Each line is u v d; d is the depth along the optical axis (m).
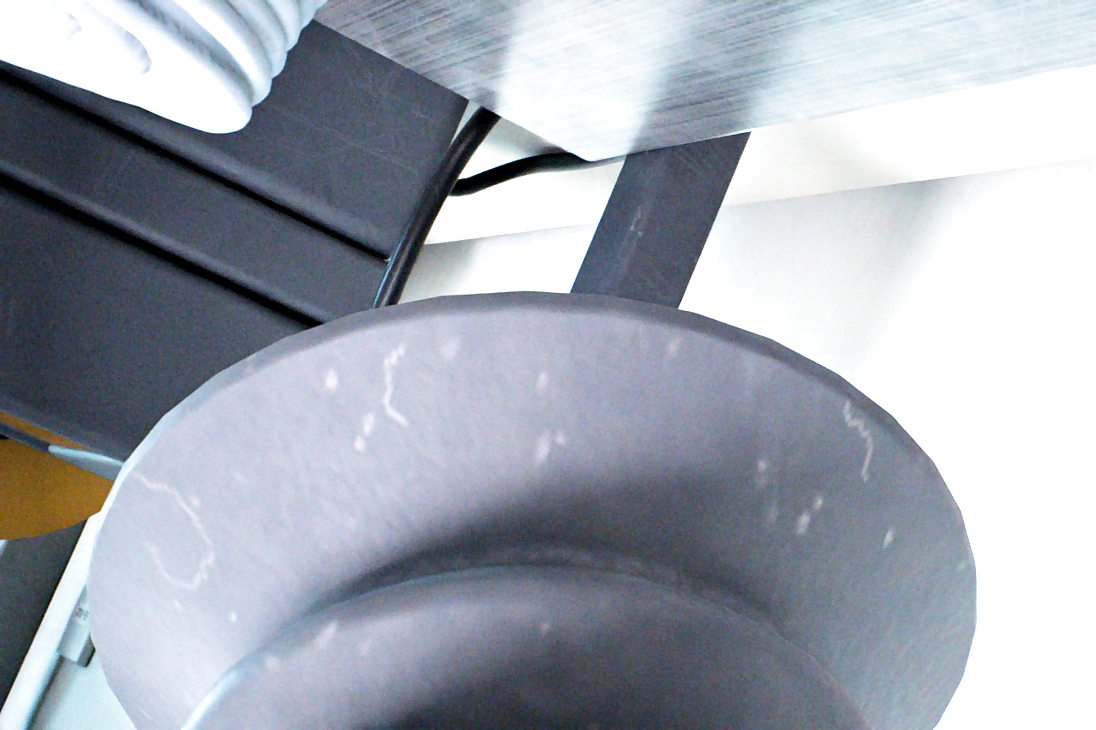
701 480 0.070
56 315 0.772
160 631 0.074
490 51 0.643
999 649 0.673
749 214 0.951
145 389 0.783
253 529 0.070
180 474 0.071
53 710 1.602
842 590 0.073
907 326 0.799
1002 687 0.664
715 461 0.070
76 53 0.529
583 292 0.680
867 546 0.073
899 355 0.795
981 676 0.675
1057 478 0.684
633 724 0.066
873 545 0.073
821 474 0.071
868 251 0.847
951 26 0.489
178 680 0.074
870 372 0.808
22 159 0.768
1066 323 0.714
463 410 0.069
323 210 0.804
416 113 0.815
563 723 0.066
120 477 0.073
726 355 0.070
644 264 0.670
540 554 0.069
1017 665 0.662
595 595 0.066
